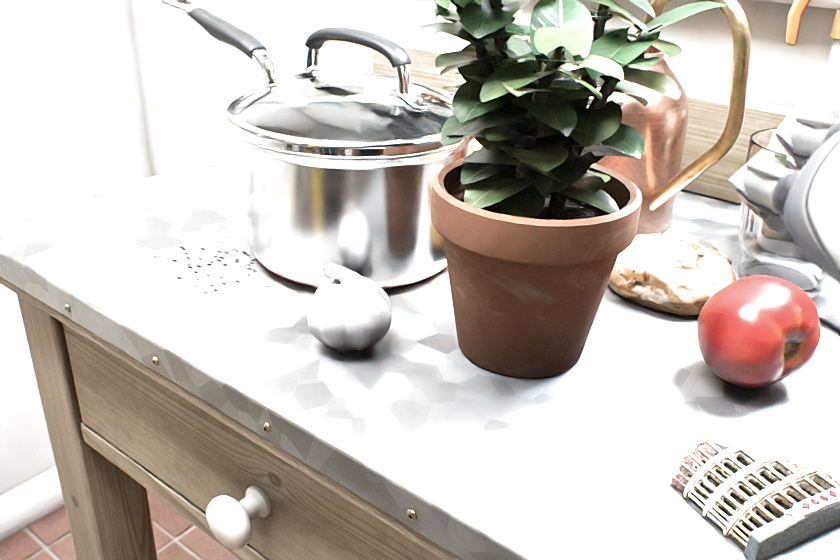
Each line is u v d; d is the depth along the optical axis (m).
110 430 0.606
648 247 0.546
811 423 0.408
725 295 0.420
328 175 0.474
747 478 0.349
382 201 0.485
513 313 0.409
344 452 0.376
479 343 0.434
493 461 0.372
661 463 0.375
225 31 0.603
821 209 0.230
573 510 0.344
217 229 0.612
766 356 0.401
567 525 0.336
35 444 1.370
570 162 0.397
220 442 0.500
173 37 1.221
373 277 0.507
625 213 0.389
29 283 0.548
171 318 0.485
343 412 0.403
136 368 0.492
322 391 0.419
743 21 0.504
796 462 0.361
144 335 0.467
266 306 0.502
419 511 0.354
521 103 0.365
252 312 0.495
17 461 1.351
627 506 0.348
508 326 0.415
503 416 0.405
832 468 0.376
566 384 0.433
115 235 0.595
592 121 0.379
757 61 0.699
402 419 0.400
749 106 0.664
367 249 0.497
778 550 0.323
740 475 0.350
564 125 0.362
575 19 0.353
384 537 0.420
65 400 0.630
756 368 0.405
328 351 0.456
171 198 0.669
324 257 0.500
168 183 0.702
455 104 0.387
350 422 0.396
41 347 0.624
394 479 0.360
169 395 0.523
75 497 0.694
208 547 1.353
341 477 0.384
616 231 0.387
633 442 0.389
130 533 0.724
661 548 0.326
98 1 1.221
